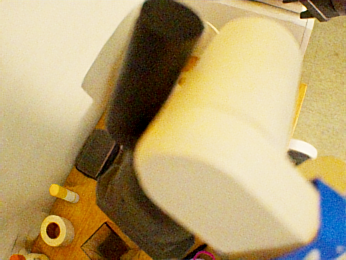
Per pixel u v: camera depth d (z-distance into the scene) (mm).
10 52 407
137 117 168
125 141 184
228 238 133
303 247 114
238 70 130
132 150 183
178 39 123
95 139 642
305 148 1169
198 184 111
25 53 438
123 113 168
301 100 669
